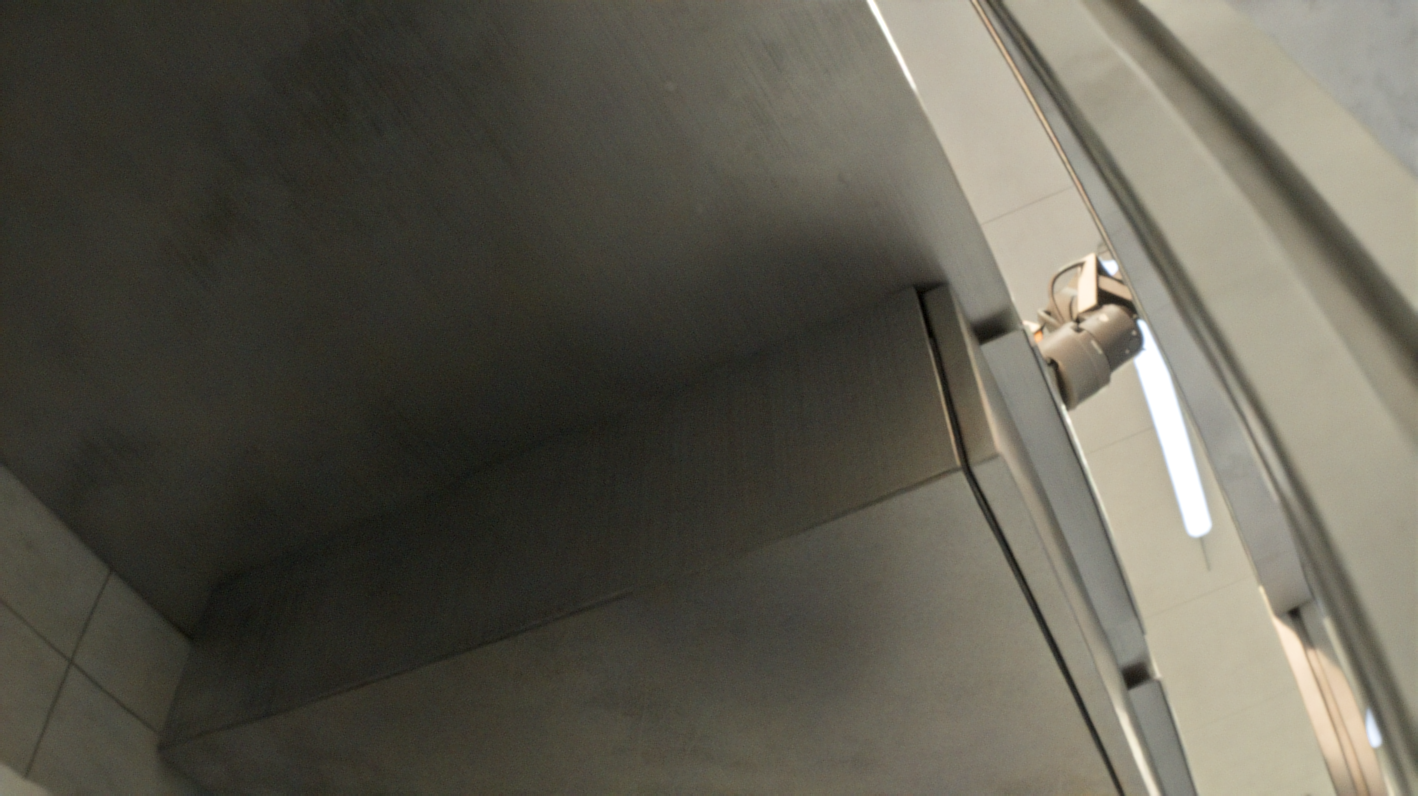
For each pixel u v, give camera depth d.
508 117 0.604
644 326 0.694
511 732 0.691
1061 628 0.632
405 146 0.615
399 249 0.658
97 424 0.748
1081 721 0.687
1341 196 0.135
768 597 0.605
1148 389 3.864
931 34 3.149
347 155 0.617
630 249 0.659
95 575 0.837
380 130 0.608
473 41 0.575
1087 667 0.657
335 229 0.649
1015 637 0.629
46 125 0.594
